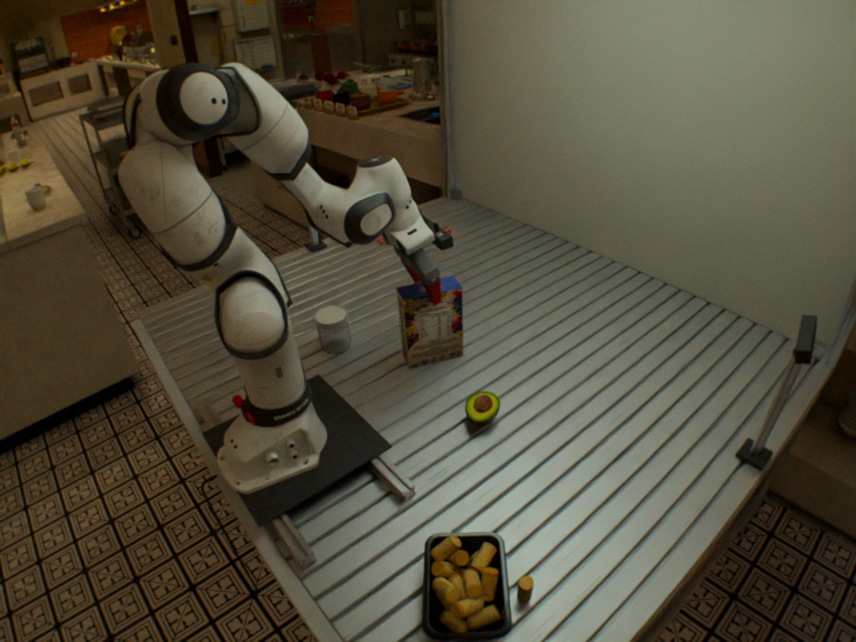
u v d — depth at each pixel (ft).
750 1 3.447
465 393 3.942
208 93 2.079
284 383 2.973
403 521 3.041
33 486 6.120
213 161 15.810
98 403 7.435
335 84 12.207
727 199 4.291
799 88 3.456
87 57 31.818
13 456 6.546
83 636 4.526
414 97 10.100
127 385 7.678
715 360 4.119
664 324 4.558
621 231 5.319
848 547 5.007
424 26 21.146
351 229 3.150
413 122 8.641
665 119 4.439
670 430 3.530
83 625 4.625
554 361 4.250
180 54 14.035
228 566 5.307
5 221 6.166
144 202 2.205
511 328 4.600
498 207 6.624
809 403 3.640
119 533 5.603
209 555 5.413
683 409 3.688
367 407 3.854
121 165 2.171
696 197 4.517
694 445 3.438
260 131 2.535
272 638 4.658
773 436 3.407
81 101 31.014
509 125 5.915
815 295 3.980
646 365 4.113
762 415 3.580
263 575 5.228
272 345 2.541
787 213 3.921
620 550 2.806
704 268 4.734
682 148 4.429
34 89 29.294
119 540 5.526
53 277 6.197
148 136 2.189
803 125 3.547
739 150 4.033
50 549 5.353
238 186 15.154
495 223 6.401
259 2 16.519
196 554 5.418
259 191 13.399
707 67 3.945
